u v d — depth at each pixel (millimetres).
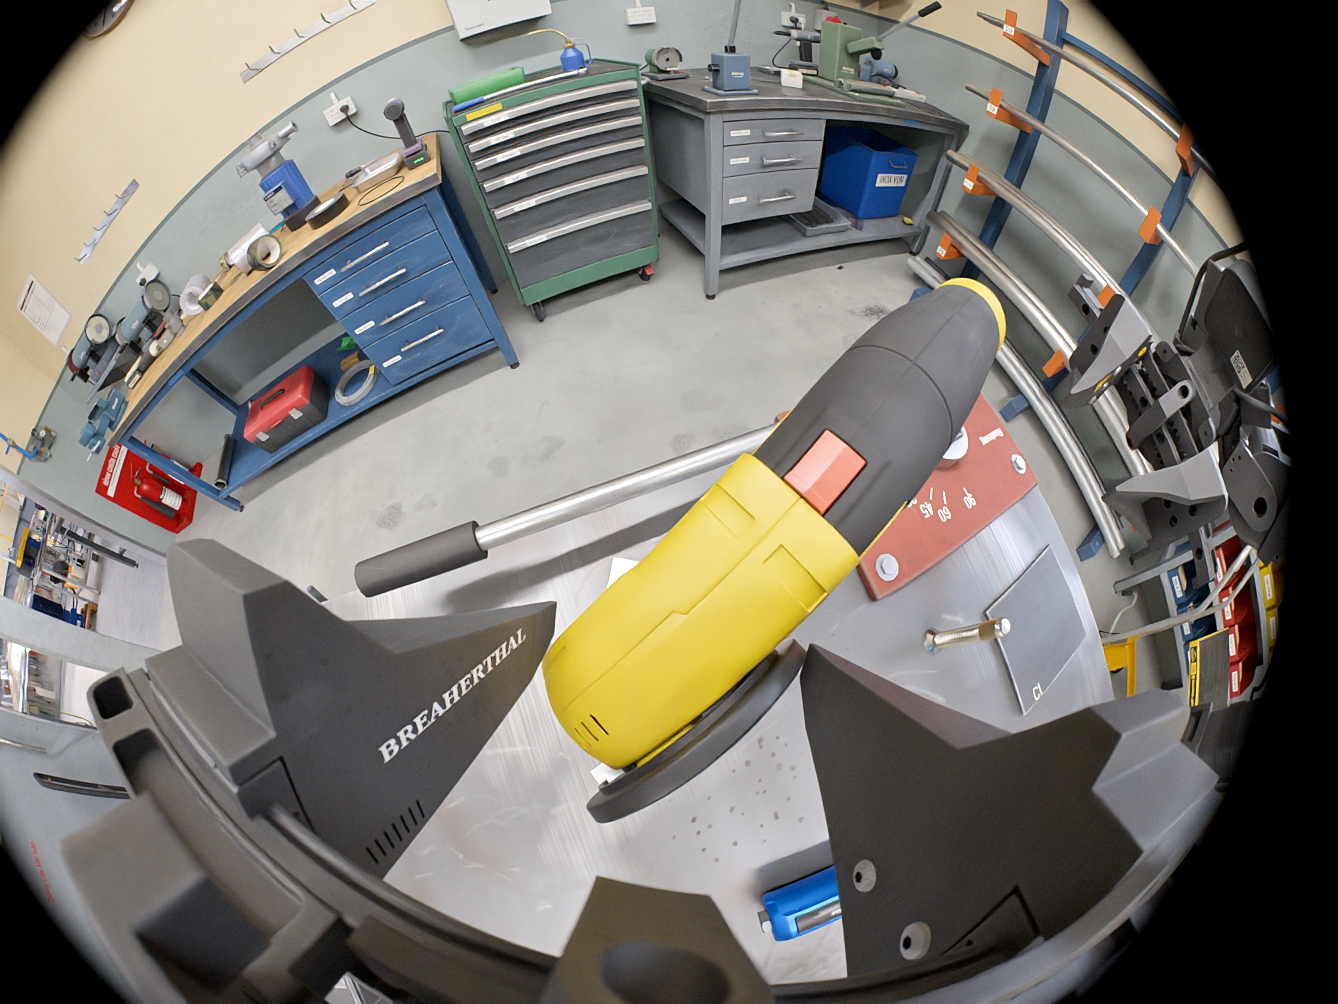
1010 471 261
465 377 1614
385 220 872
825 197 1571
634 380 1448
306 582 1346
